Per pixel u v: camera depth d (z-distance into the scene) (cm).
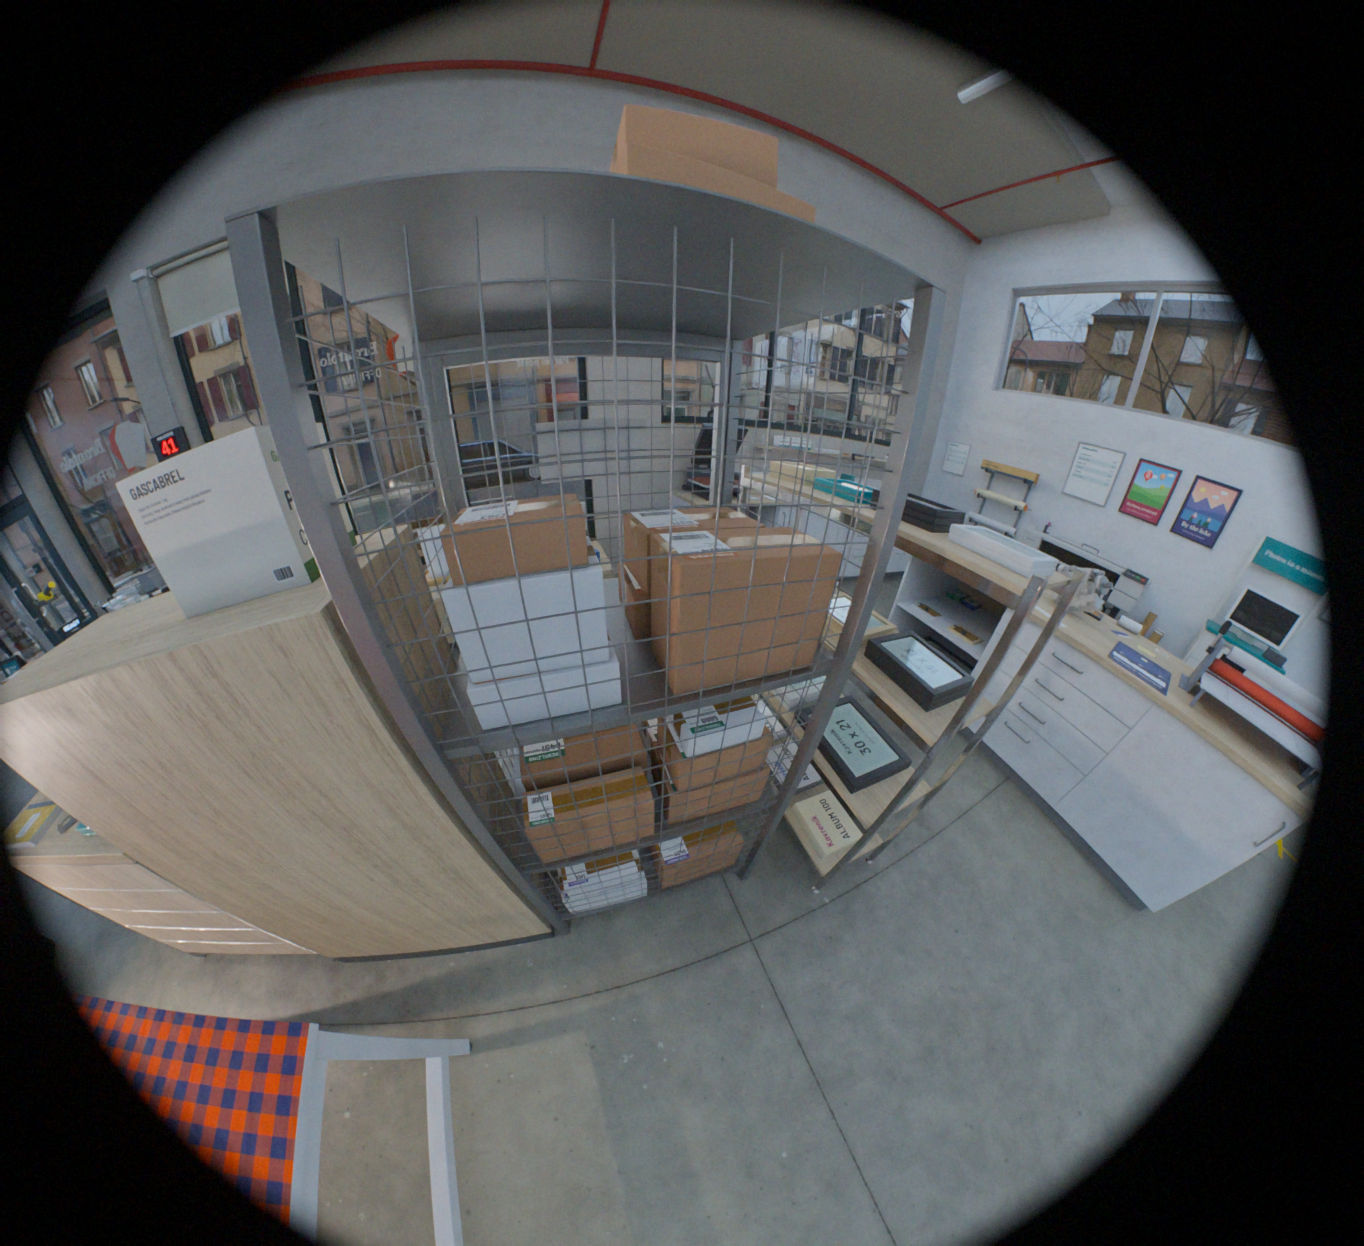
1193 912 61.4
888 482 42.5
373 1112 50.1
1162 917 67.2
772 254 27.3
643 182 16.8
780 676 60.1
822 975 91.6
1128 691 85.6
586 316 51.3
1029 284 173.8
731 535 53.9
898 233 194.0
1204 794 55.5
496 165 121.0
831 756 105.7
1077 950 73.4
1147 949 61.2
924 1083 57.6
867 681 83.6
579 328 57.8
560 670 48.8
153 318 84.5
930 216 183.4
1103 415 166.9
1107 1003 54.5
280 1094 21.1
